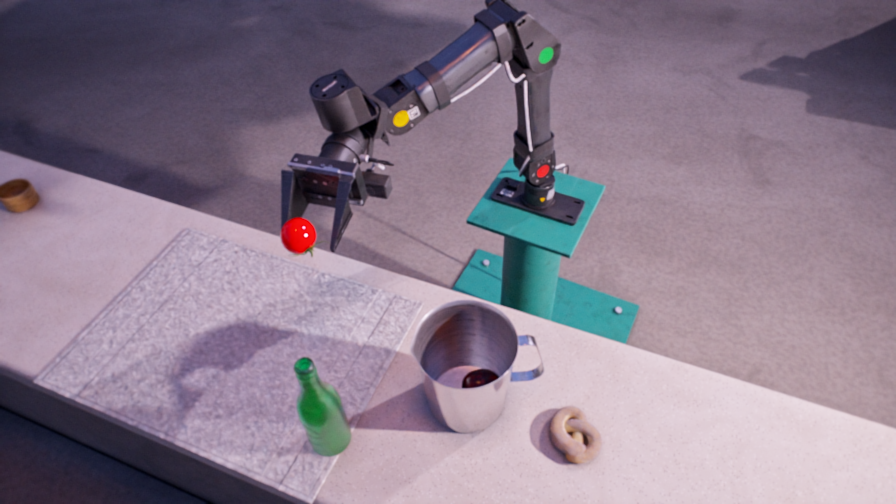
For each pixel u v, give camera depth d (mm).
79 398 963
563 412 918
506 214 1248
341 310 1073
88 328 1055
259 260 1157
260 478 871
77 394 968
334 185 839
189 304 1087
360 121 870
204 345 1027
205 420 934
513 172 1338
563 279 1793
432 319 886
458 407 842
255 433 918
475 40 903
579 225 1224
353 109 852
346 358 1006
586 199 1276
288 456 893
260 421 931
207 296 1099
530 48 928
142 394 966
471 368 993
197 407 949
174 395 964
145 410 947
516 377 927
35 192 1276
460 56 899
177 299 1095
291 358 1007
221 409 946
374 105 871
